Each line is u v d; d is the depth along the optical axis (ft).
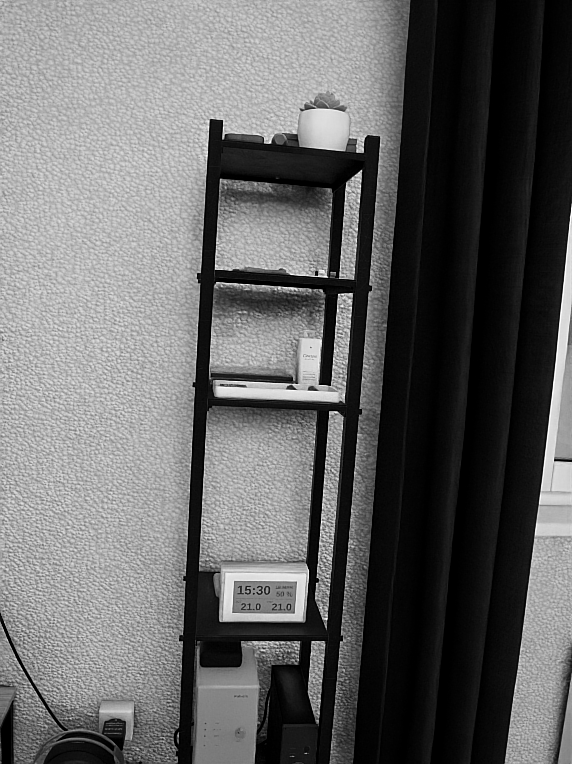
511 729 4.983
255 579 3.564
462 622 3.714
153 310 4.265
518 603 3.699
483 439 3.580
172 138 4.151
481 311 3.671
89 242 4.163
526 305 3.621
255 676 3.720
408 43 3.745
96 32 4.015
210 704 3.604
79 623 4.451
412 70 3.673
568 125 3.372
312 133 3.288
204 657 3.758
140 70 4.076
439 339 3.677
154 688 4.575
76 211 4.130
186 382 4.348
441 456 3.499
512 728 4.983
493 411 3.511
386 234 4.398
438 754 3.942
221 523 4.492
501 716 3.799
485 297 3.617
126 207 4.166
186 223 4.225
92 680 4.511
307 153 3.209
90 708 4.534
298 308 4.383
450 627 3.876
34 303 4.165
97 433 4.314
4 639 4.399
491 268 3.552
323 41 4.195
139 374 4.303
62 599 4.416
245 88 4.170
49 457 4.292
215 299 4.307
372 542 3.985
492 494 3.518
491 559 3.552
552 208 3.458
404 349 3.683
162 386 4.331
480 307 3.691
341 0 4.177
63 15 3.978
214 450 4.426
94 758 3.442
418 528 3.890
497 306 3.485
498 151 3.512
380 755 4.168
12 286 4.135
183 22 4.073
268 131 4.220
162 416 4.354
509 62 3.420
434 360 3.750
